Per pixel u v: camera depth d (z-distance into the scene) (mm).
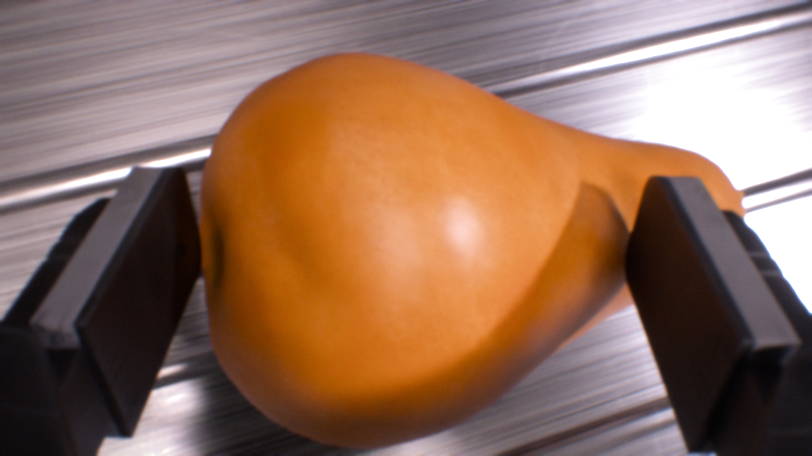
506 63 165
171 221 101
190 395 144
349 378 89
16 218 141
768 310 77
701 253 86
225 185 99
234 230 96
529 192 96
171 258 101
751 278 82
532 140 104
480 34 164
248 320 93
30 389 66
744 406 76
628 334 164
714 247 87
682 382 89
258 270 92
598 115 168
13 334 72
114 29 149
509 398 157
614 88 170
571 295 104
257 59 154
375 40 159
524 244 94
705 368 82
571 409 160
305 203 87
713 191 134
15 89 144
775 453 61
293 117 93
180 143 147
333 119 90
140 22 150
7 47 144
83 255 85
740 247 87
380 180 86
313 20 157
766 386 73
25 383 67
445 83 101
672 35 172
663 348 96
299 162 88
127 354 86
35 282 87
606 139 128
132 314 87
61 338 77
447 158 89
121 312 84
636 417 160
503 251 91
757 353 75
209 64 152
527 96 165
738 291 80
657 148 136
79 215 98
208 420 145
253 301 92
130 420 88
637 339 165
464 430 155
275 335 90
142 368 91
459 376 92
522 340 97
